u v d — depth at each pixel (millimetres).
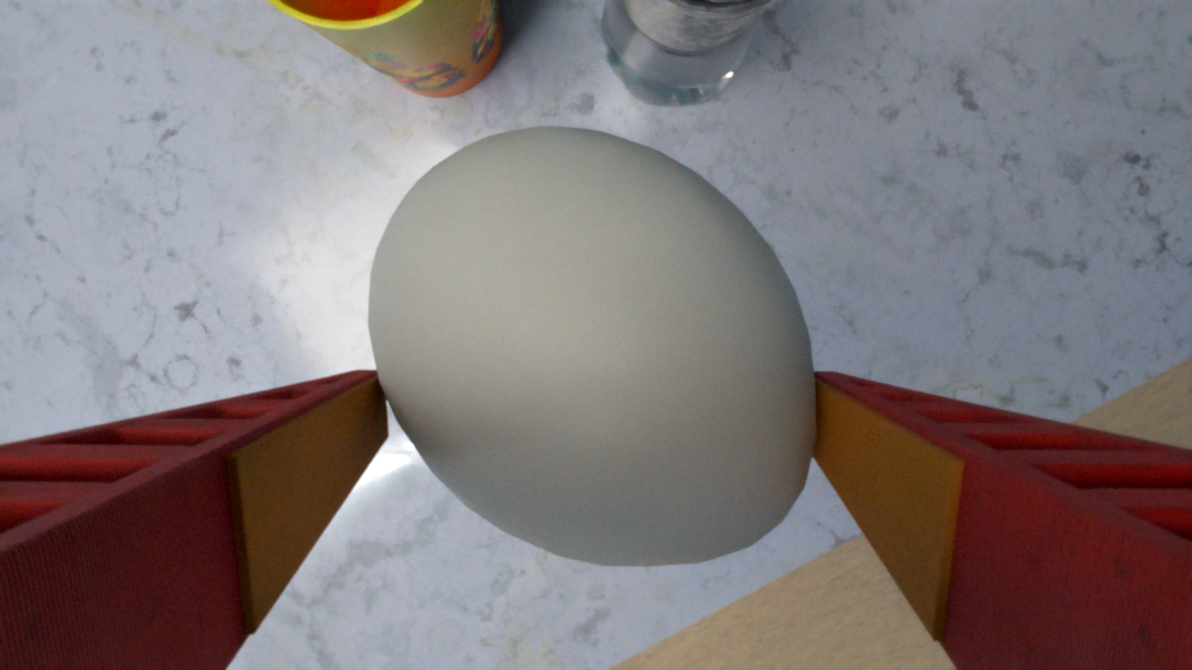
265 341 356
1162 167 338
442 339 86
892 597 367
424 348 88
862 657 370
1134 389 353
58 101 346
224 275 353
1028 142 338
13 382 361
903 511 74
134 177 349
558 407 81
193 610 60
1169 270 343
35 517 51
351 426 95
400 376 93
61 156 349
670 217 87
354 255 351
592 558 94
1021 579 55
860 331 349
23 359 360
